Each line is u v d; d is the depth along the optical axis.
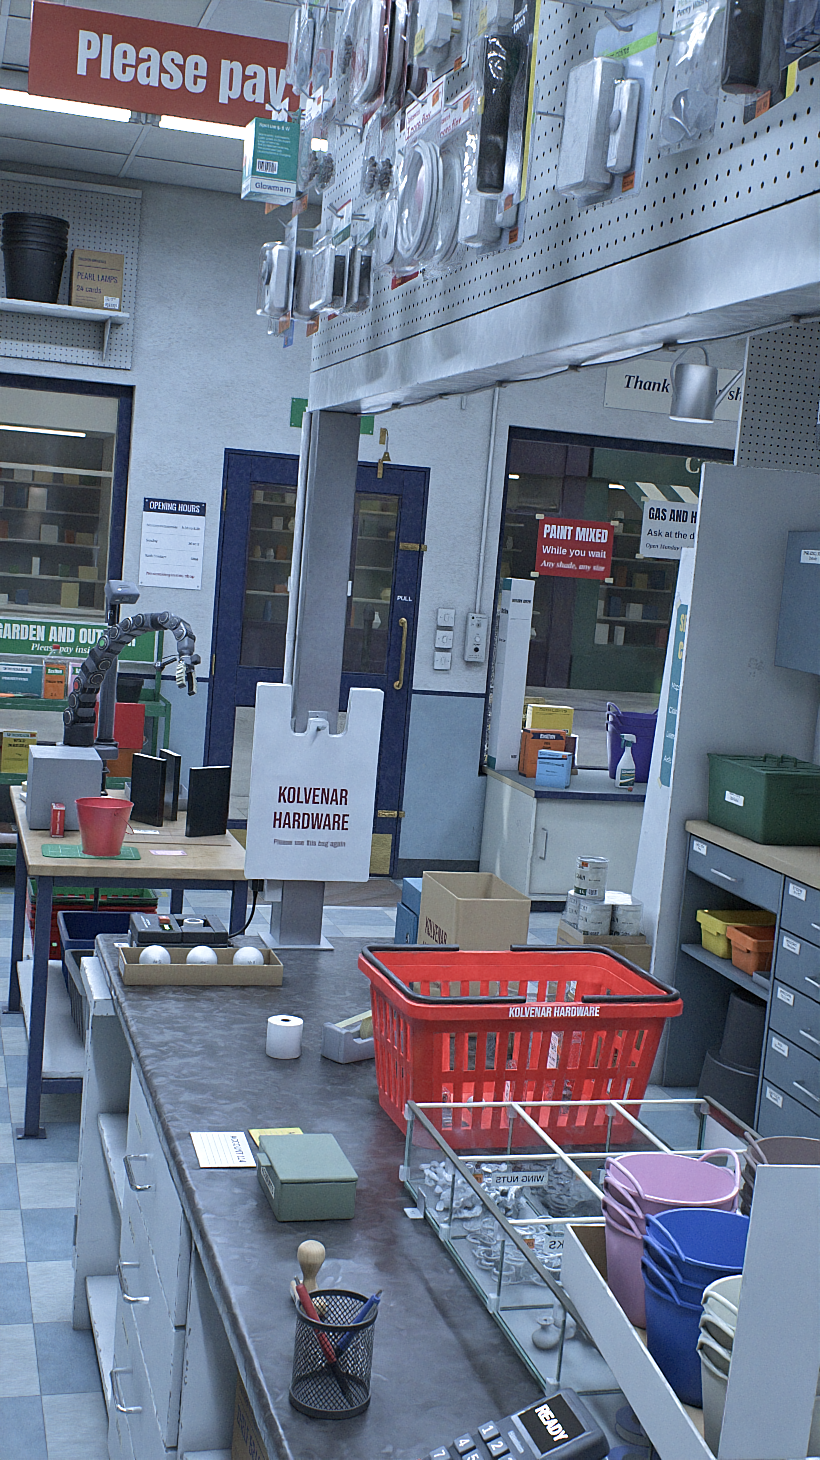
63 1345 3.448
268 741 3.353
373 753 3.417
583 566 8.681
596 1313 1.577
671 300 1.711
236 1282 1.901
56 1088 4.590
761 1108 4.841
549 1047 2.383
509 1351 1.791
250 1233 2.037
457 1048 2.339
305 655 3.381
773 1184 1.235
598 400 8.431
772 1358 1.263
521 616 8.413
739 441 5.267
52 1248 3.899
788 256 1.475
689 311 1.668
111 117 6.106
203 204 7.766
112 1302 3.400
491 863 8.419
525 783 8.077
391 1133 2.421
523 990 2.643
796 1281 1.254
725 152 1.606
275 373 7.966
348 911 7.669
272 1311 1.838
